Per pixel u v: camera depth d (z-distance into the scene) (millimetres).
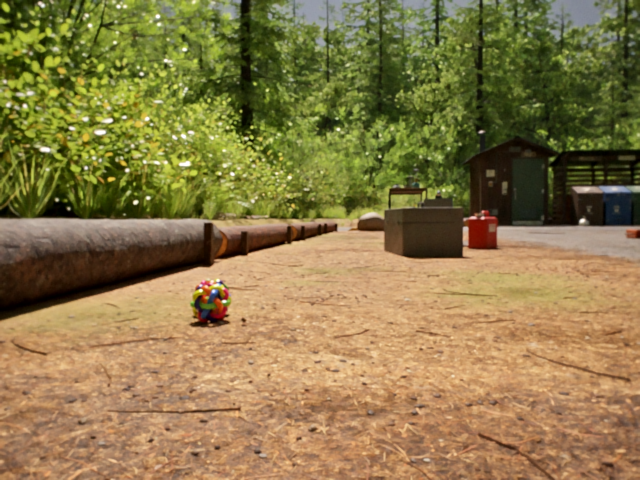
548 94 27128
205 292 1231
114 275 1900
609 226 14449
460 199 21570
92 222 1828
